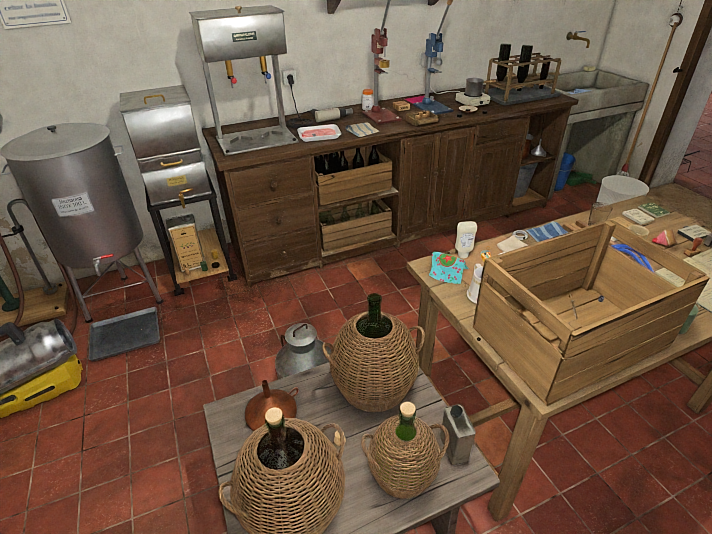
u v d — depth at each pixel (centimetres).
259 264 281.4
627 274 143.8
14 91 230.2
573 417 207.1
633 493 178.3
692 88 335.5
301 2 261.9
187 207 302.8
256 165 244.9
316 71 287.4
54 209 215.6
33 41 222.2
